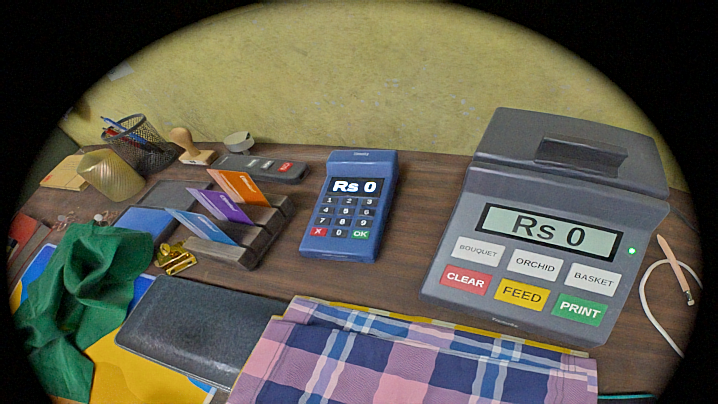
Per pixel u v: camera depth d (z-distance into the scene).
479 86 0.286
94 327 0.307
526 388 0.209
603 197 0.187
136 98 0.437
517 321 0.222
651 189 0.178
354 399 0.225
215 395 0.250
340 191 0.327
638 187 0.182
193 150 0.440
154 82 0.393
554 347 0.229
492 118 0.244
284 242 0.339
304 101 0.372
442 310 0.265
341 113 0.376
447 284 0.236
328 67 0.314
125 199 0.442
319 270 0.309
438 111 0.332
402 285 0.285
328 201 0.321
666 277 0.244
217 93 0.393
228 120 0.444
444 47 0.256
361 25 0.254
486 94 0.292
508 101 0.292
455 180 0.354
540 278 0.216
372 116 0.368
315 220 0.311
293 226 0.351
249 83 0.363
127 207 0.407
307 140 0.444
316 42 0.285
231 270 0.327
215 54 0.325
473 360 0.227
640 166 0.189
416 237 0.315
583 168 0.190
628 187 0.186
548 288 0.214
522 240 0.220
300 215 0.359
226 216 0.322
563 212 0.211
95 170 0.380
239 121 0.441
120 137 0.394
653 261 0.256
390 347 0.243
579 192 0.193
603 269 0.201
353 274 0.300
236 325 0.270
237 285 0.314
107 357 0.284
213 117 0.445
